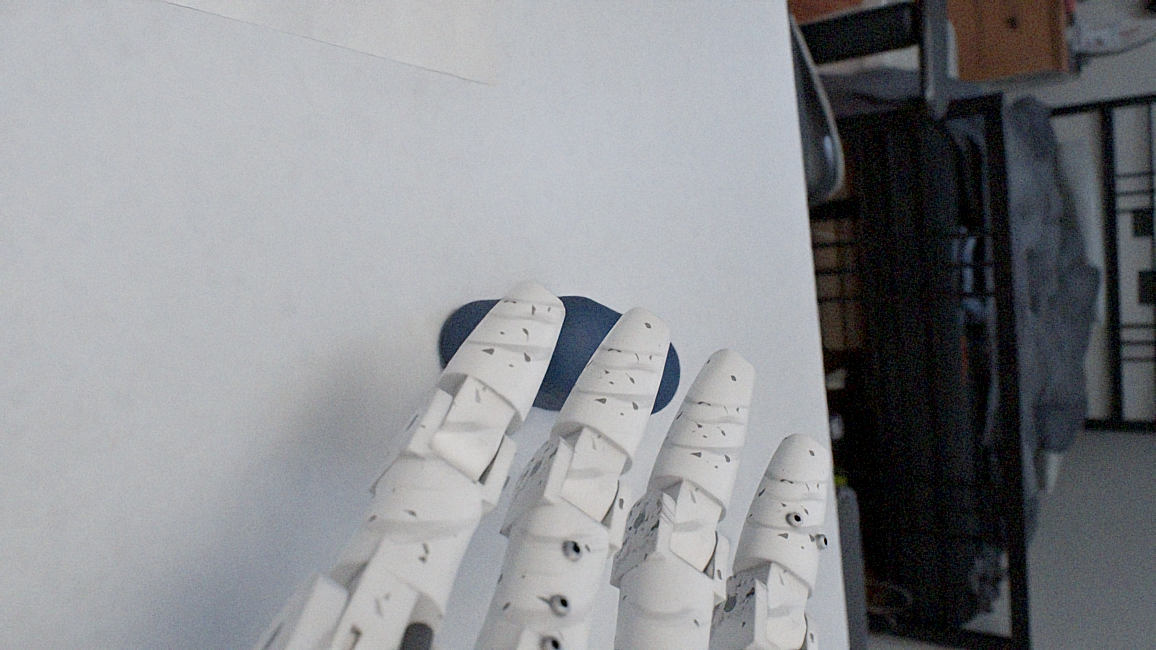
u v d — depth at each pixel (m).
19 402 0.143
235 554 0.175
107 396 0.155
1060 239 3.012
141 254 0.160
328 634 0.078
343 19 0.199
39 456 0.145
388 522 0.096
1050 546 2.689
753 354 0.381
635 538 0.130
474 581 0.233
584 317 0.198
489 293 0.240
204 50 0.171
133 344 0.159
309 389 0.191
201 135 0.170
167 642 0.163
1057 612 2.311
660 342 0.145
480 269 0.237
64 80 0.149
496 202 0.243
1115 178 3.378
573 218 0.272
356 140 0.202
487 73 0.240
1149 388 3.517
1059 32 3.048
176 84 0.166
